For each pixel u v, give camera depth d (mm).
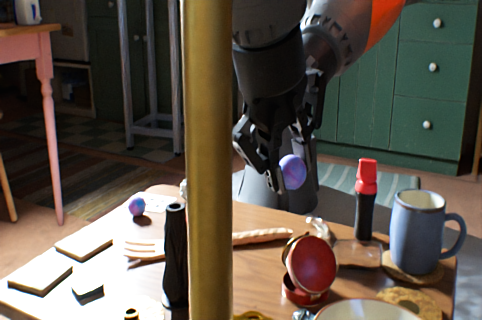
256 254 780
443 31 2468
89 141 3242
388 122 2713
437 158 2684
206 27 228
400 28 2566
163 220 893
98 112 3812
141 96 3522
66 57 3794
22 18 1835
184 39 236
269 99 491
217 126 242
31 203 2321
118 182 2558
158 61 3383
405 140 2691
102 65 3645
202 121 241
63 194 2411
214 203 253
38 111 4027
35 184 2532
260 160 512
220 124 243
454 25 2436
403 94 2638
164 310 646
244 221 889
